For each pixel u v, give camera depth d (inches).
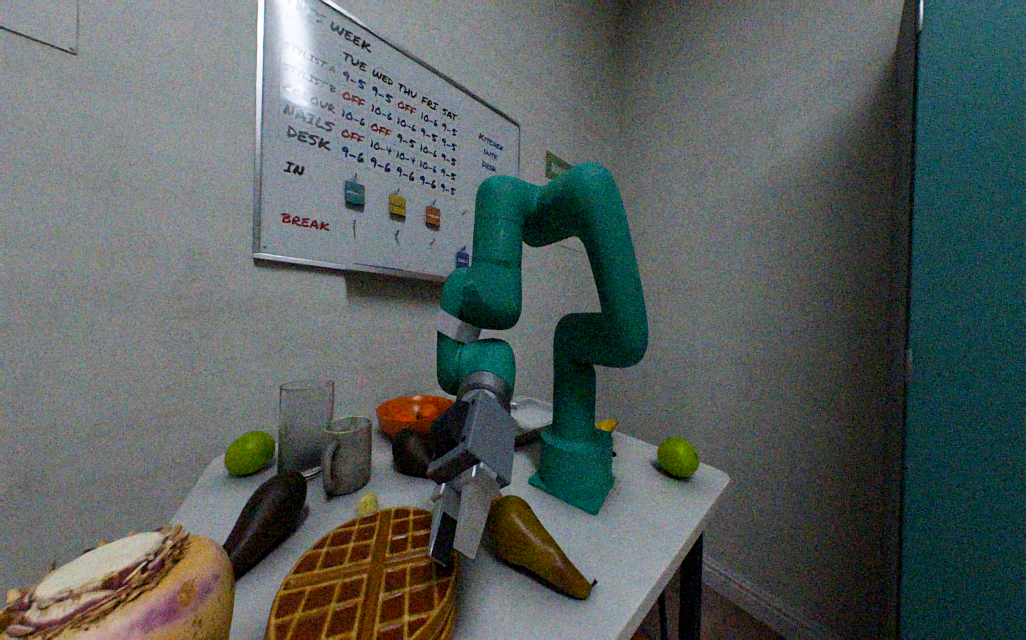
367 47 28.81
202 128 21.93
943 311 20.67
